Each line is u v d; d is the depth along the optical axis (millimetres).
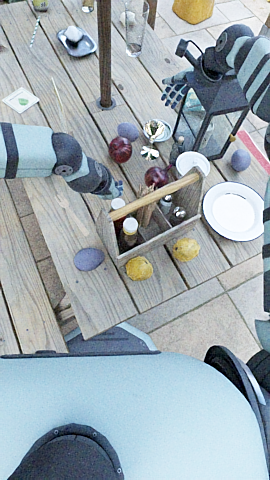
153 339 1341
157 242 686
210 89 661
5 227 1053
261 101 363
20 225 1061
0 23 1096
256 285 1491
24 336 901
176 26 2410
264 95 359
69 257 709
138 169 838
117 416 181
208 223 755
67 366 213
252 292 1473
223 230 754
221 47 478
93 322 648
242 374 217
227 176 851
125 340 1101
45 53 1026
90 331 639
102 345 1088
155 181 747
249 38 443
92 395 190
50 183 796
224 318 1405
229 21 2497
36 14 1120
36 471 114
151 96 973
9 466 165
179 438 177
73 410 182
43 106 917
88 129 890
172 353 240
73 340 1088
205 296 1447
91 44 1046
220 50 481
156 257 726
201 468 171
